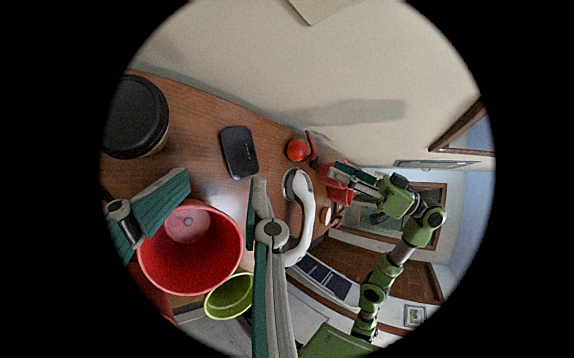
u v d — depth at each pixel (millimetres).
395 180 220
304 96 212
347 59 120
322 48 110
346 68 134
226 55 117
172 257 93
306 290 1039
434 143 304
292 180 294
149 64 87
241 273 128
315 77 161
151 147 60
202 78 153
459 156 358
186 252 119
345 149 595
